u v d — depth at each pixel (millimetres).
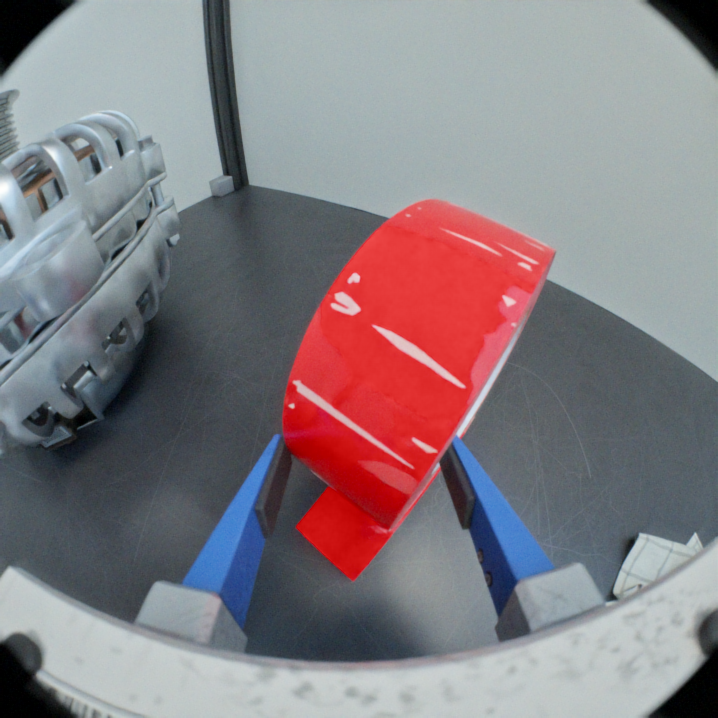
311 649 121
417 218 74
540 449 193
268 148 416
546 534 157
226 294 294
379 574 149
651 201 193
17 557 115
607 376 232
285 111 355
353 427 68
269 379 230
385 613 135
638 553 132
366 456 68
